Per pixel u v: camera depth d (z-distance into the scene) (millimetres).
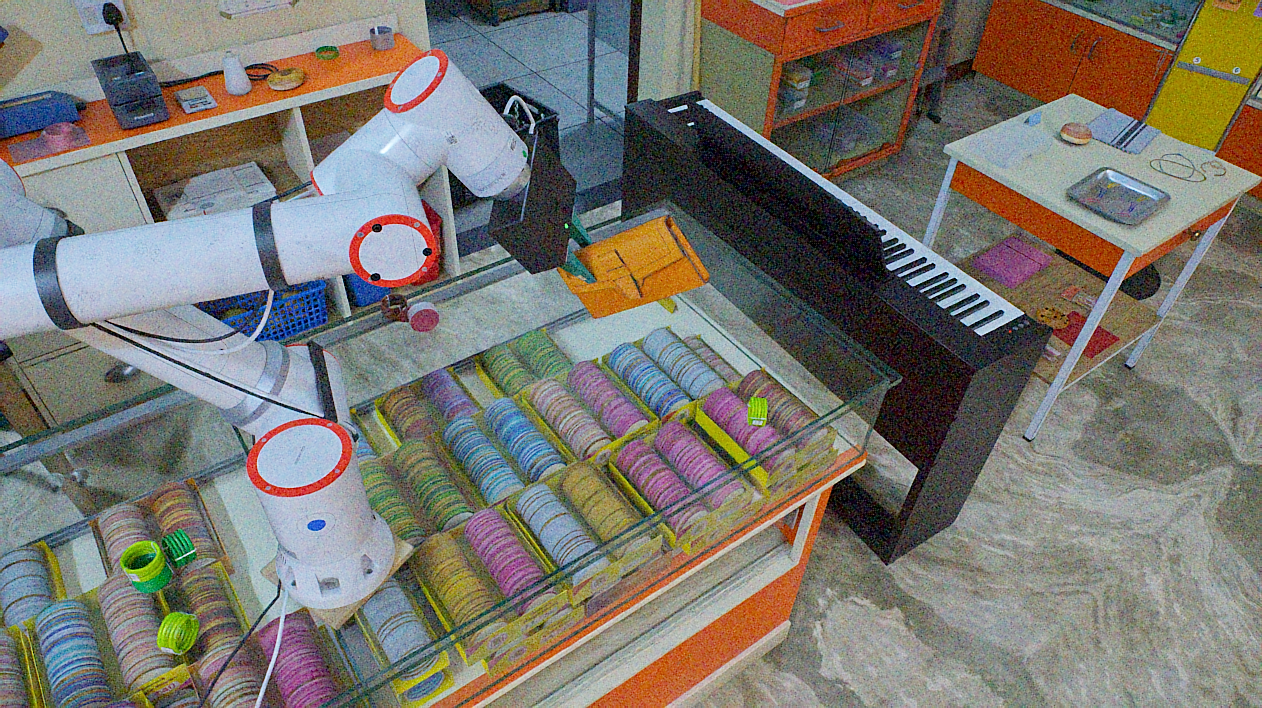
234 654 1008
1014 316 1901
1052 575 2258
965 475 2153
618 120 3801
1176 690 2030
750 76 3073
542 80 4332
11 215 782
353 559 1028
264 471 936
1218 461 2580
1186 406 2752
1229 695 2024
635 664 1638
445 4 5039
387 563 1079
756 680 2013
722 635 1819
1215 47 2591
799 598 2180
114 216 2111
